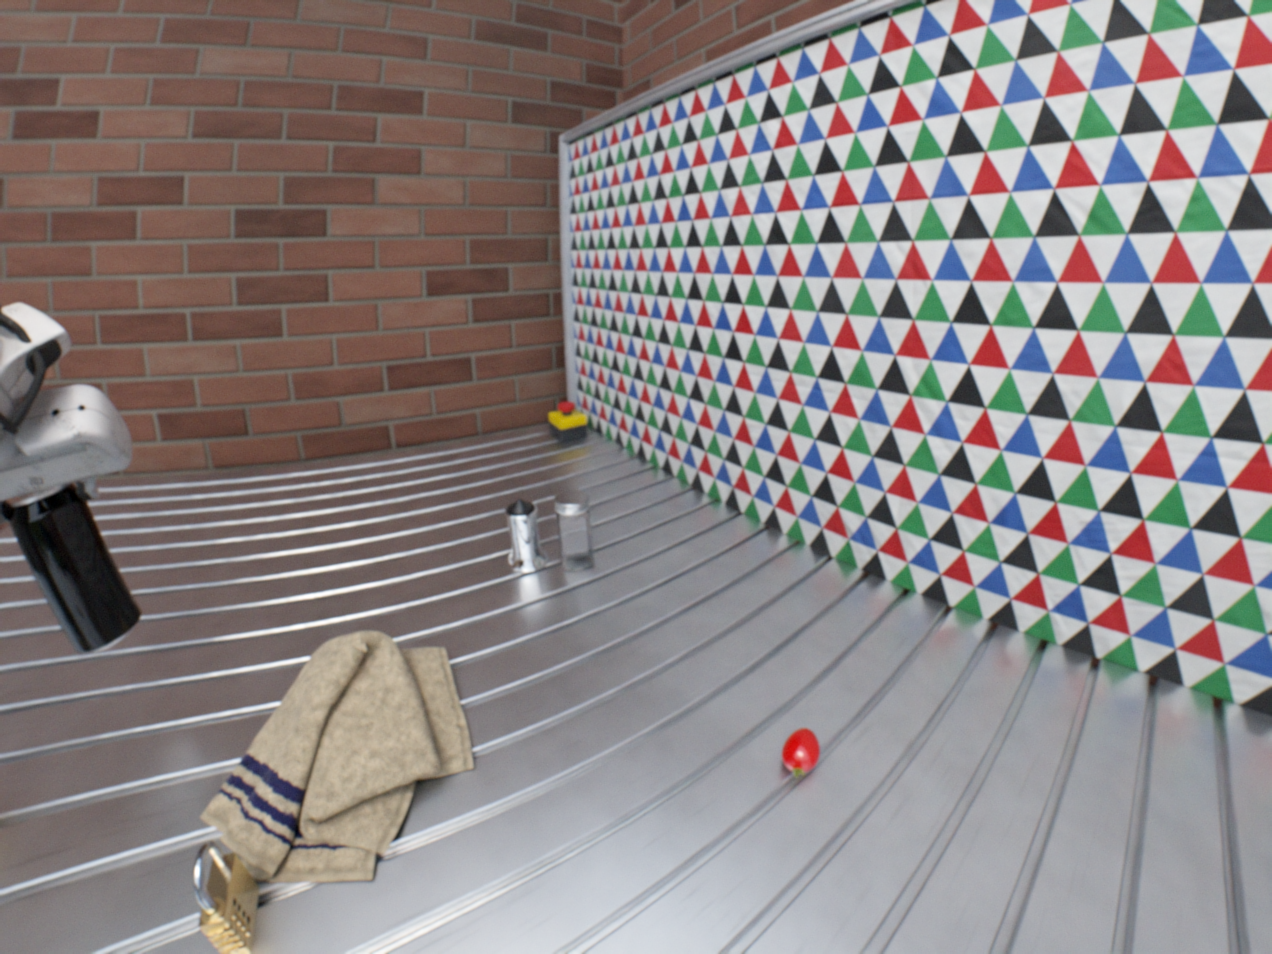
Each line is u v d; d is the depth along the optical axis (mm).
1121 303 308
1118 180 309
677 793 233
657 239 880
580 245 1134
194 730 197
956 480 430
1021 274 388
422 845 168
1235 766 117
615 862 173
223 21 770
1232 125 222
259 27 823
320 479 738
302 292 897
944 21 437
